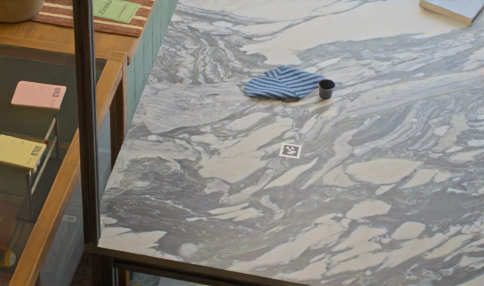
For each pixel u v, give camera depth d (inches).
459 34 125.68
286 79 120.79
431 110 117.48
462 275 102.73
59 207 103.04
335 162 112.61
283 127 116.10
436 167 111.94
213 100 119.00
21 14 121.66
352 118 116.84
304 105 118.28
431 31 126.11
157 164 112.79
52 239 102.16
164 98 119.33
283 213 108.14
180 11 129.17
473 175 111.13
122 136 122.64
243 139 115.00
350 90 119.74
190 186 110.70
